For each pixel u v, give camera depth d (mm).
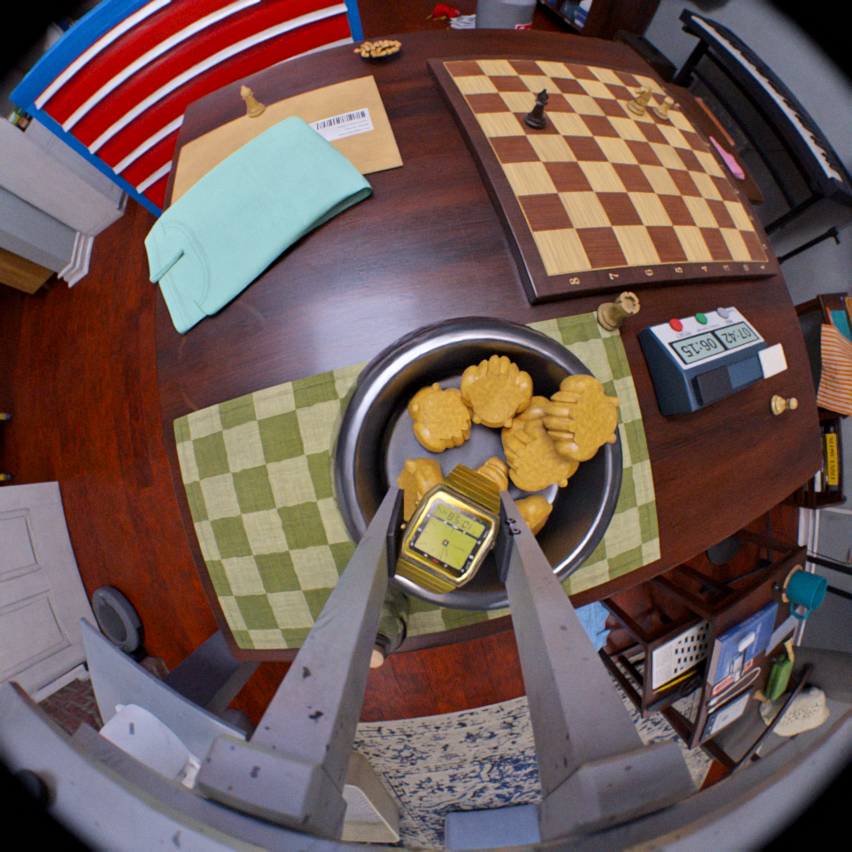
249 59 385
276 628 292
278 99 321
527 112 290
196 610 1038
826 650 459
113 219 1111
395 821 842
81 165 730
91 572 1054
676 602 998
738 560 995
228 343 305
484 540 109
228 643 292
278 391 301
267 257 295
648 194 283
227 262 300
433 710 1003
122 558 1053
